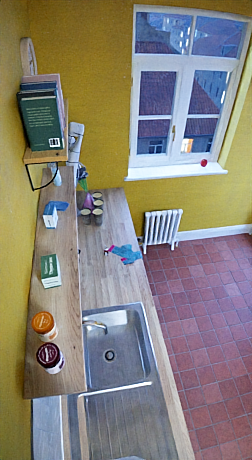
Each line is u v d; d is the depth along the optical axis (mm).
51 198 1378
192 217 2973
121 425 1146
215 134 2426
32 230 1148
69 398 1214
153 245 3159
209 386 2067
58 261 1063
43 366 715
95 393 1242
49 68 1618
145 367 1456
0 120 815
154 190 2570
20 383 726
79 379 768
